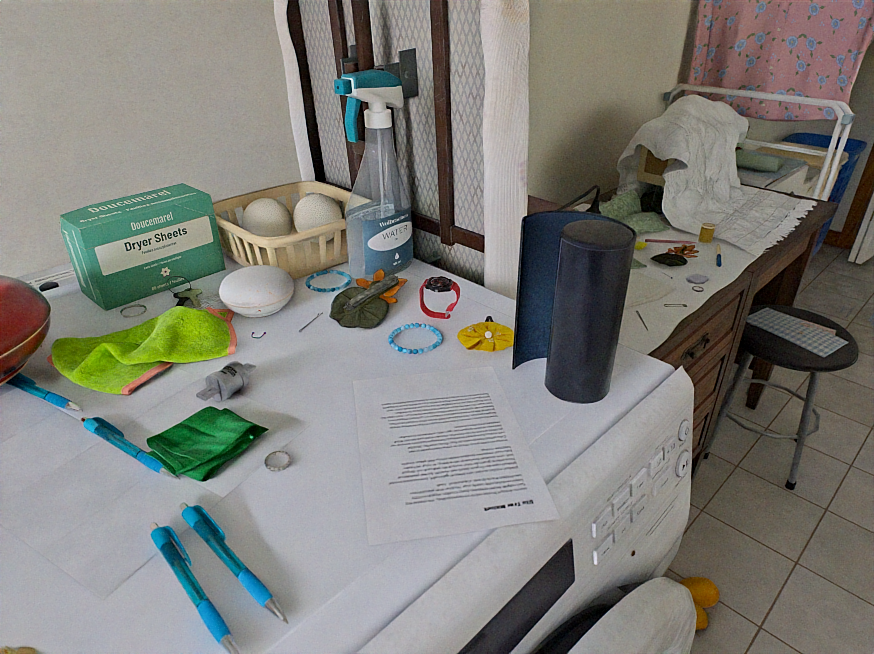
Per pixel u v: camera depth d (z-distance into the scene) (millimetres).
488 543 441
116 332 684
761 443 1954
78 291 798
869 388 2209
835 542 1614
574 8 1563
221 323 692
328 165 1057
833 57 1850
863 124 3066
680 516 660
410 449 527
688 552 1589
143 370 618
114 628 385
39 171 847
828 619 1422
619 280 520
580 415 569
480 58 727
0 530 453
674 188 1545
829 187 1814
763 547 1601
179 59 925
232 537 447
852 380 2252
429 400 587
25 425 558
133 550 436
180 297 771
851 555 1578
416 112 843
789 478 1771
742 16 1938
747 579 1517
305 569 422
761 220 1596
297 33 944
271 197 950
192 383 614
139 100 906
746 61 1993
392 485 490
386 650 371
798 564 1556
